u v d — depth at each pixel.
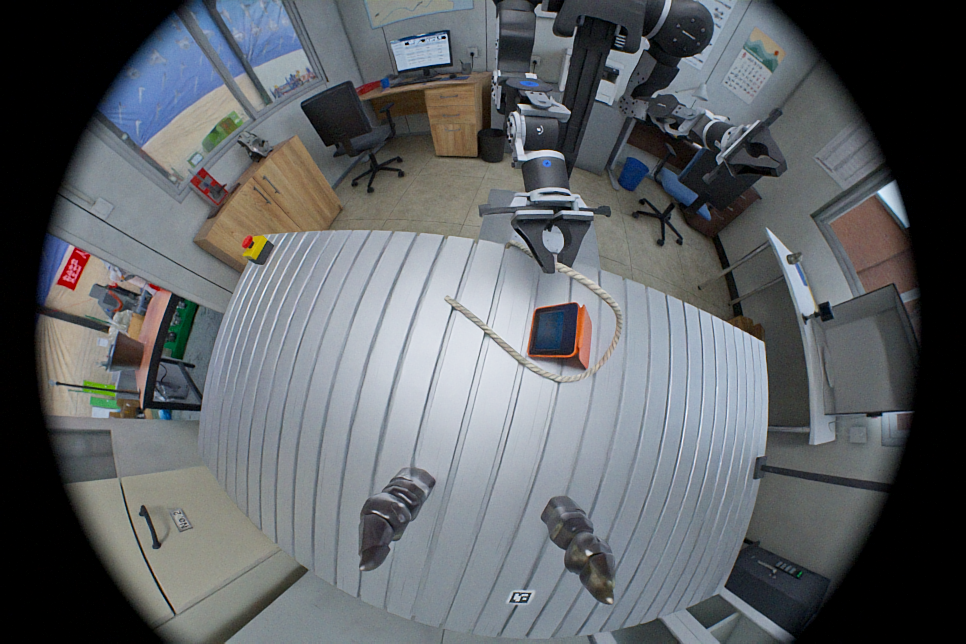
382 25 0.527
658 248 1.244
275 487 0.233
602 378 0.283
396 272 0.344
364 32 0.556
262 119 0.554
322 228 1.332
